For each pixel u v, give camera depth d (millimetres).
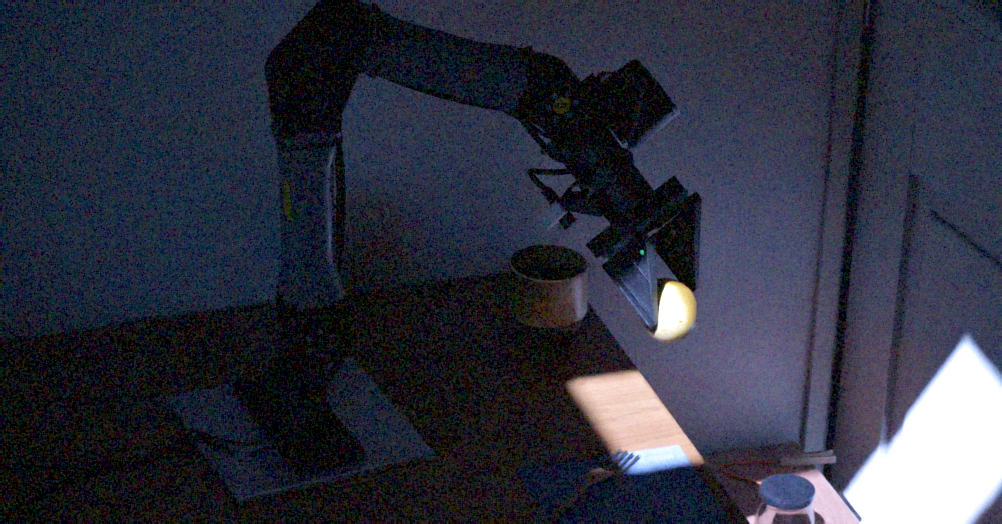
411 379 2622
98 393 2579
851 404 3074
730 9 2810
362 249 2797
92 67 2592
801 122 2910
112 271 2708
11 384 2591
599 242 2449
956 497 2886
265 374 2587
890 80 2855
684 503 2416
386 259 2813
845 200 2966
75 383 2596
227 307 2775
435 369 2642
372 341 2693
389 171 2763
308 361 2444
